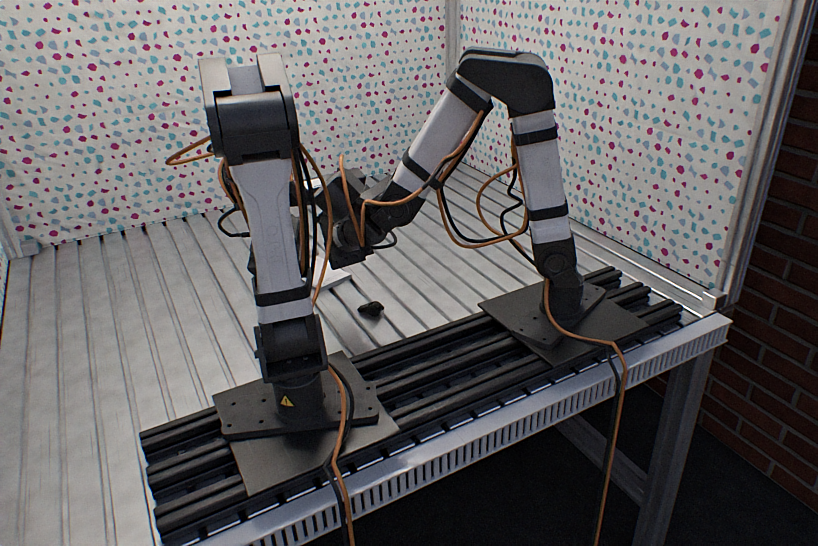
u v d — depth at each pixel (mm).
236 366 933
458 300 1089
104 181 1330
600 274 1094
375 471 745
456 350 902
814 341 1402
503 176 1574
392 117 1616
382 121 1606
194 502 679
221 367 932
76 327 1043
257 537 668
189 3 1268
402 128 1645
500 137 1541
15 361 963
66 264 1252
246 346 999
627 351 940
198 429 781
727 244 999
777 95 862
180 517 656
